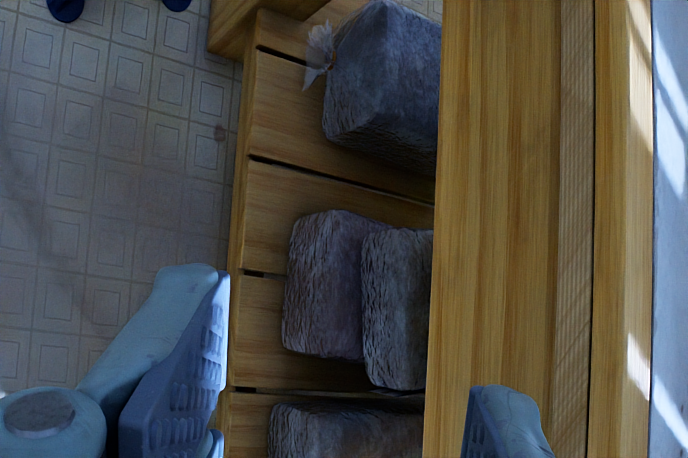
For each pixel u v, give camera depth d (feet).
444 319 1.679
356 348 2.568
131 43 3.254
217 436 0.396
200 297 0.339
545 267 1.403
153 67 3.315
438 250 1.731
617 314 1.072
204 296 0.343
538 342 1.396
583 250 1.151
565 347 1.162
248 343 2.801
